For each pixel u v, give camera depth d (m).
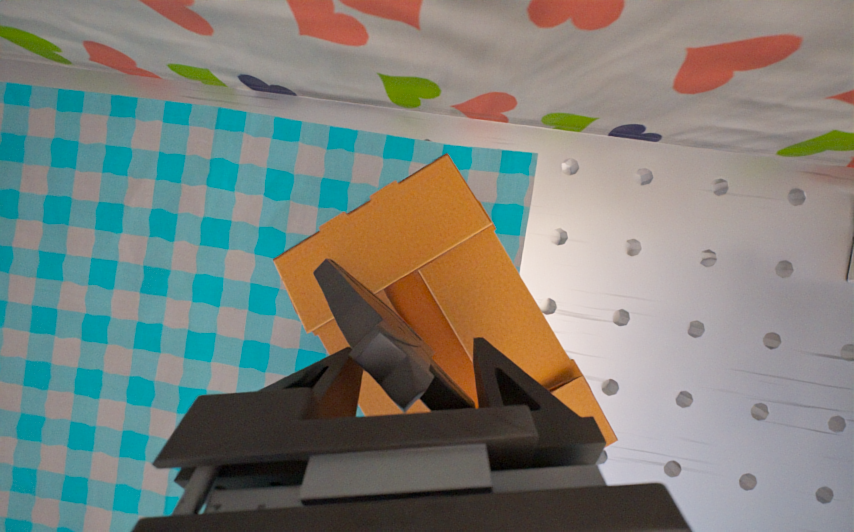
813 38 0.112
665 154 0.208
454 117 0.214
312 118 0.218
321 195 0.218
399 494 0.060
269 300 0.221
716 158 0.207
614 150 0.209
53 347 0.228
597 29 0.122
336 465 0.064
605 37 0.126
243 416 0.072
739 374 0.208
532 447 0.068
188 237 0.222
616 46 0.130
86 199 0.226
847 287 0.204
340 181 0.217
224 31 0.158
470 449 0.065
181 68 0.204
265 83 0.207
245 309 0.221
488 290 0.209
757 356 0.207
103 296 0.226
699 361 0.209
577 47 0.134
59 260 0.227
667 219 0.208
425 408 0.210
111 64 0.213
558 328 0.213
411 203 0.208
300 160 0.218
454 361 0.214
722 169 0.206
